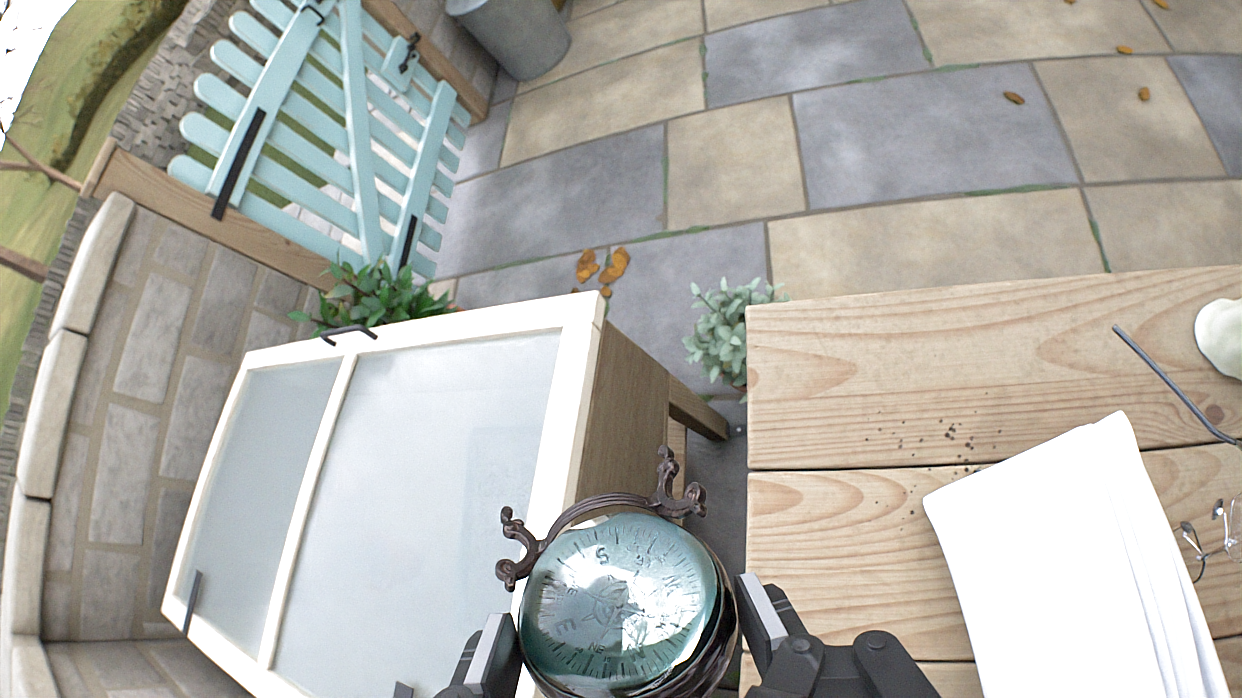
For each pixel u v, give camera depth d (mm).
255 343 1104
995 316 290
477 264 1782
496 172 1898
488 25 1686
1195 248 764
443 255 1888
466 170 1994
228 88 1028
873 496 298
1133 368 236
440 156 1828
